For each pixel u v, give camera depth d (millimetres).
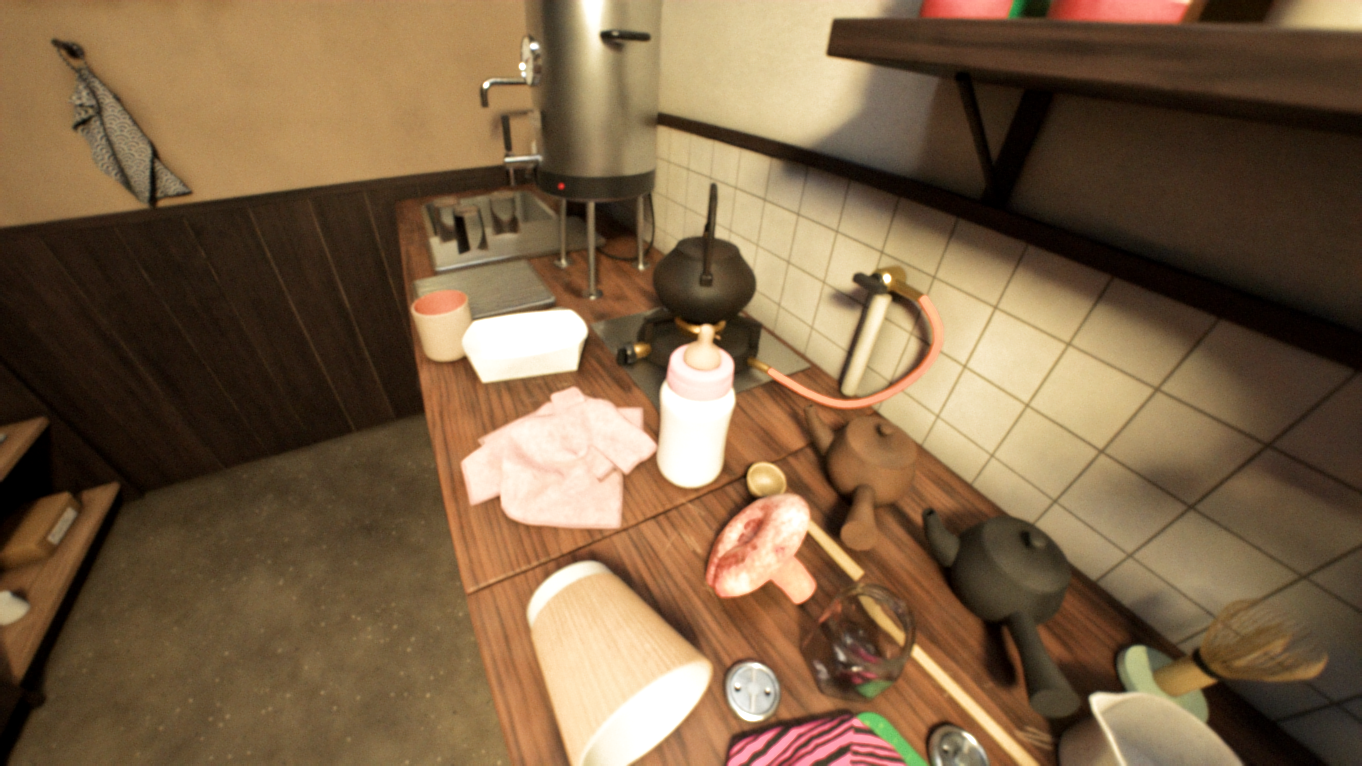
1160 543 336
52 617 913
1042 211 364
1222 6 237
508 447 435
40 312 947
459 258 876
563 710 239
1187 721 247
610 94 601
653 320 612
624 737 279
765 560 317
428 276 843
